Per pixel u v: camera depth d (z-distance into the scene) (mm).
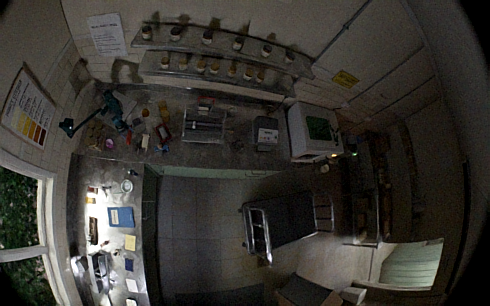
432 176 1175
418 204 1280
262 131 1385
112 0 522
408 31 540
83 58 837
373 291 1456
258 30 874
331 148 1533
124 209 979
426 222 1071
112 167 1060
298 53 1017
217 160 1338
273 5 699
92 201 906
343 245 2327
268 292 1738
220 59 1082
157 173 1713
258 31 881
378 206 1807
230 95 1507
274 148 1531
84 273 646
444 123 986
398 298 811
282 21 797
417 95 1188
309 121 1525
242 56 829
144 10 659
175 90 1393
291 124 1663
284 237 1825
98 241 823
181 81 1310
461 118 366
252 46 887
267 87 1082
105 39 756
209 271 1685
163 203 1839
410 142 1626
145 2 611
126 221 953
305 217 1998
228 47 826
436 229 814
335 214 2491
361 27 704
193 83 1347
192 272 1623
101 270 671
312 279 1956
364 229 2141
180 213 1860
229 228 1964
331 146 1522
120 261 831
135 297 739
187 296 1460
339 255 2234
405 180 1707
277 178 2395
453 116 684
